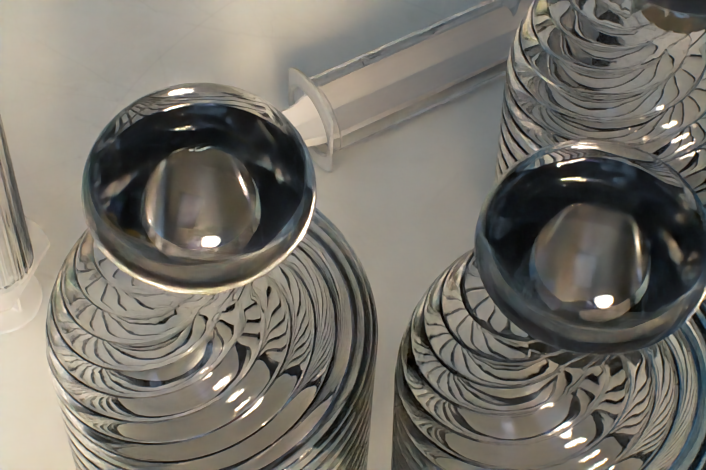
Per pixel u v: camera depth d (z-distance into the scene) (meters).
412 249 0.603
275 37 0.645
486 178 0.617
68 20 0.648
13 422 0.573
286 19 0.648
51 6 0.651
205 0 0.652
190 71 0.637
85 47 0.642
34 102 0.631
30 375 0.580
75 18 0.648
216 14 0.649
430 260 0.601
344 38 0.645
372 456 0.568
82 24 0.647
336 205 0.611
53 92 0.633
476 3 0.652
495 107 0.631
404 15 0.650
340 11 0.650
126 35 0.645
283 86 0.635
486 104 0.631
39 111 0.629
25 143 0.623
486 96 0.633
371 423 0.573
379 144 0.623
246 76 0.636
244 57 0.640
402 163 0.620
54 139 0.624
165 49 0.642
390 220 0.609
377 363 0.583
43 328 0.589
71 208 0.610
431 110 0.630
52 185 0.615
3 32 0.645
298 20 0.648
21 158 0.620
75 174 0.617
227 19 0.648
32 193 0.613
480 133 0.626
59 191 0.614
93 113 0.629
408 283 0.597
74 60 0.639
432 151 0.622
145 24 0.647
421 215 0.610
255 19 0.648
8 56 0.640
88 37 0.644
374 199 0.613
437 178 0.617
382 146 0.623
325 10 0.650
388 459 0.567
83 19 0.648
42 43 0.643
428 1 0.653
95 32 0.645
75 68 0.638
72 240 0.604
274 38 0.644
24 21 0.647
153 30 0.646
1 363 0.582
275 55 0.641
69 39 0.644
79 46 0.642
